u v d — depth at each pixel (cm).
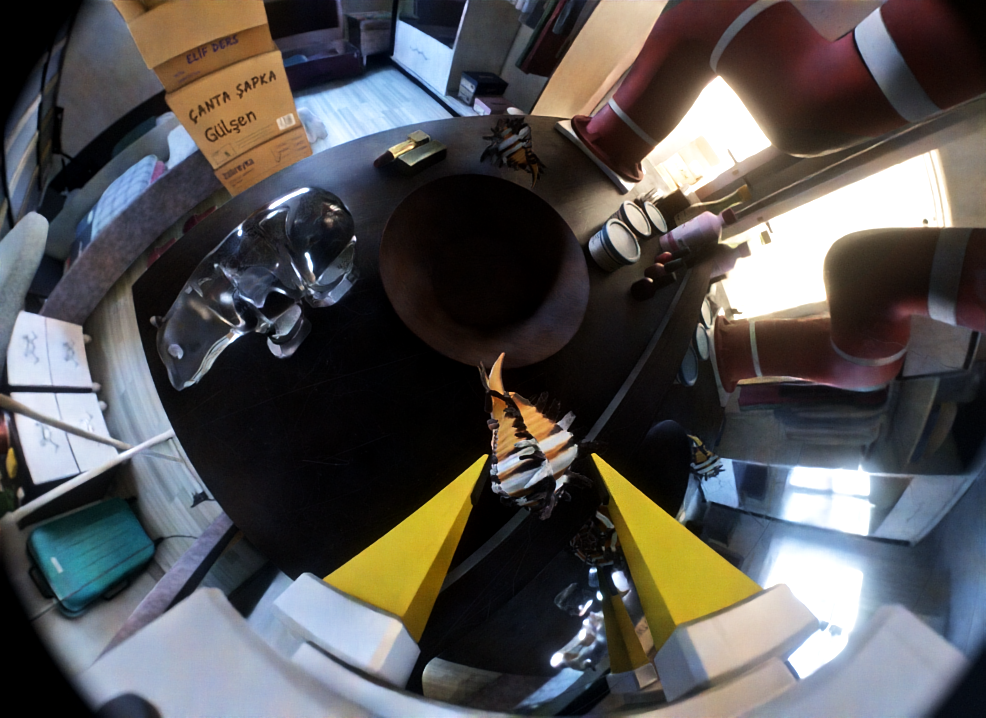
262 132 33.7
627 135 28.0
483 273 20.7
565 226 19.8
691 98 17.8
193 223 39.2
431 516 5.3
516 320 21.2
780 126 9.0
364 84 89.1
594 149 31.3
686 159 147.6
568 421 11.3
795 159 42.0
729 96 86.2
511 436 10.0
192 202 35.3
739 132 104.2
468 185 17.0
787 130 8.6
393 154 16.9
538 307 21.5
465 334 18.2
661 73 16.0
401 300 14.1
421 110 106.8
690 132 139.9
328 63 61.0
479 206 19.1
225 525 23.6
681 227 33.0
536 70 75.2
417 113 105.2
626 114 24.9
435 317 17.1
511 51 90.8
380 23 59.0
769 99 7.7
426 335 14.2
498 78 103.1
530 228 21.1
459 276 19.7
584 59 55.8
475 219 19.8
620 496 6.0
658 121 23.4
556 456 9.1
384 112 94.9
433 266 18.8
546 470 8.0
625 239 25.4
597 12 30.5
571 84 71.5
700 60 10.8
